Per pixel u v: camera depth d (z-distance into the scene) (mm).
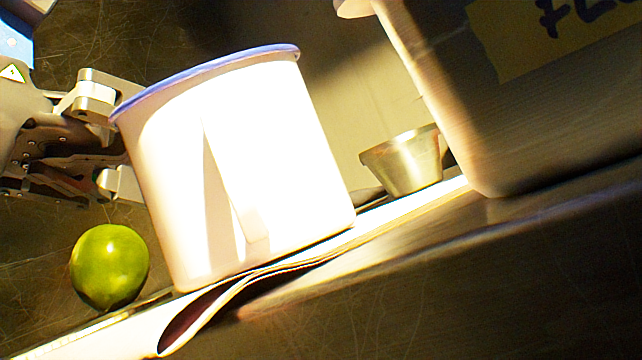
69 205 585
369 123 1092
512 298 184
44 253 914
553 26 206
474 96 224
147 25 1115
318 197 358
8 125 485
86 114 479
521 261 182
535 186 221
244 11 1217
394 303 206
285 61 381
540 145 214
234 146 326
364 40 1083
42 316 886
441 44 227
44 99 500
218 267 345
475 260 190
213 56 1162
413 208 330
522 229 181
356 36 1090
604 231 169
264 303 238
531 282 181
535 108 213
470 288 191
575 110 207
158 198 362
